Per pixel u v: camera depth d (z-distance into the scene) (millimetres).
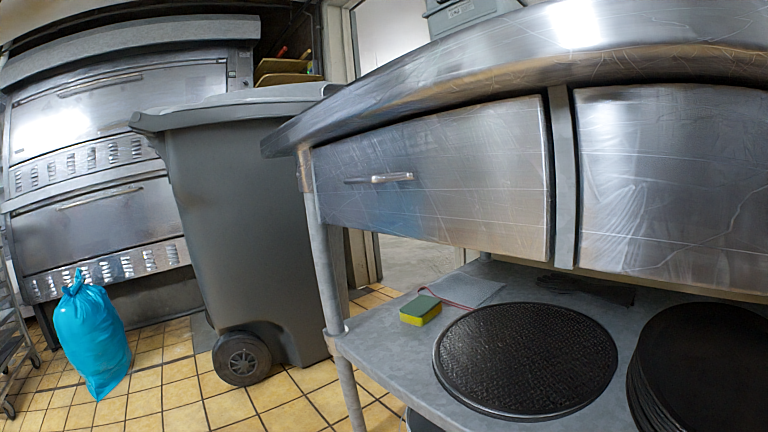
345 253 1980
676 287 520
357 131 369
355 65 1760
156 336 1299
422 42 2570
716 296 400
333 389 971
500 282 790
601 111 143
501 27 141
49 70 756
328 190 450
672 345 270
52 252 869
